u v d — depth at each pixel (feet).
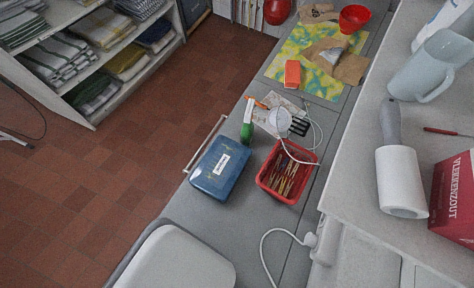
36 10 5.087
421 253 1.199
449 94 1.680
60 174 6.072
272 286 2.442
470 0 1.528
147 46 7.661
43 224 5.534
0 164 6.184
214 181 2.701
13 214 5.641
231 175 2.744
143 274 1.252
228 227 2.683
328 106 3.591
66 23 5.057
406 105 1.632
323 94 3.703
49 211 5.660
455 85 1.718
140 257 1.272
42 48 5.560
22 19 4.667
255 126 3.374
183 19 8.007
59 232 5.454
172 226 1.398
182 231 1.424
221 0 8.906
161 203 5.745
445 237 1.234
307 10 4.642
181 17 7.881
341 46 4.009
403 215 1.201
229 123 3.386
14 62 4.642
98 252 5.262
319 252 2.052
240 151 2.904
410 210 1.160
